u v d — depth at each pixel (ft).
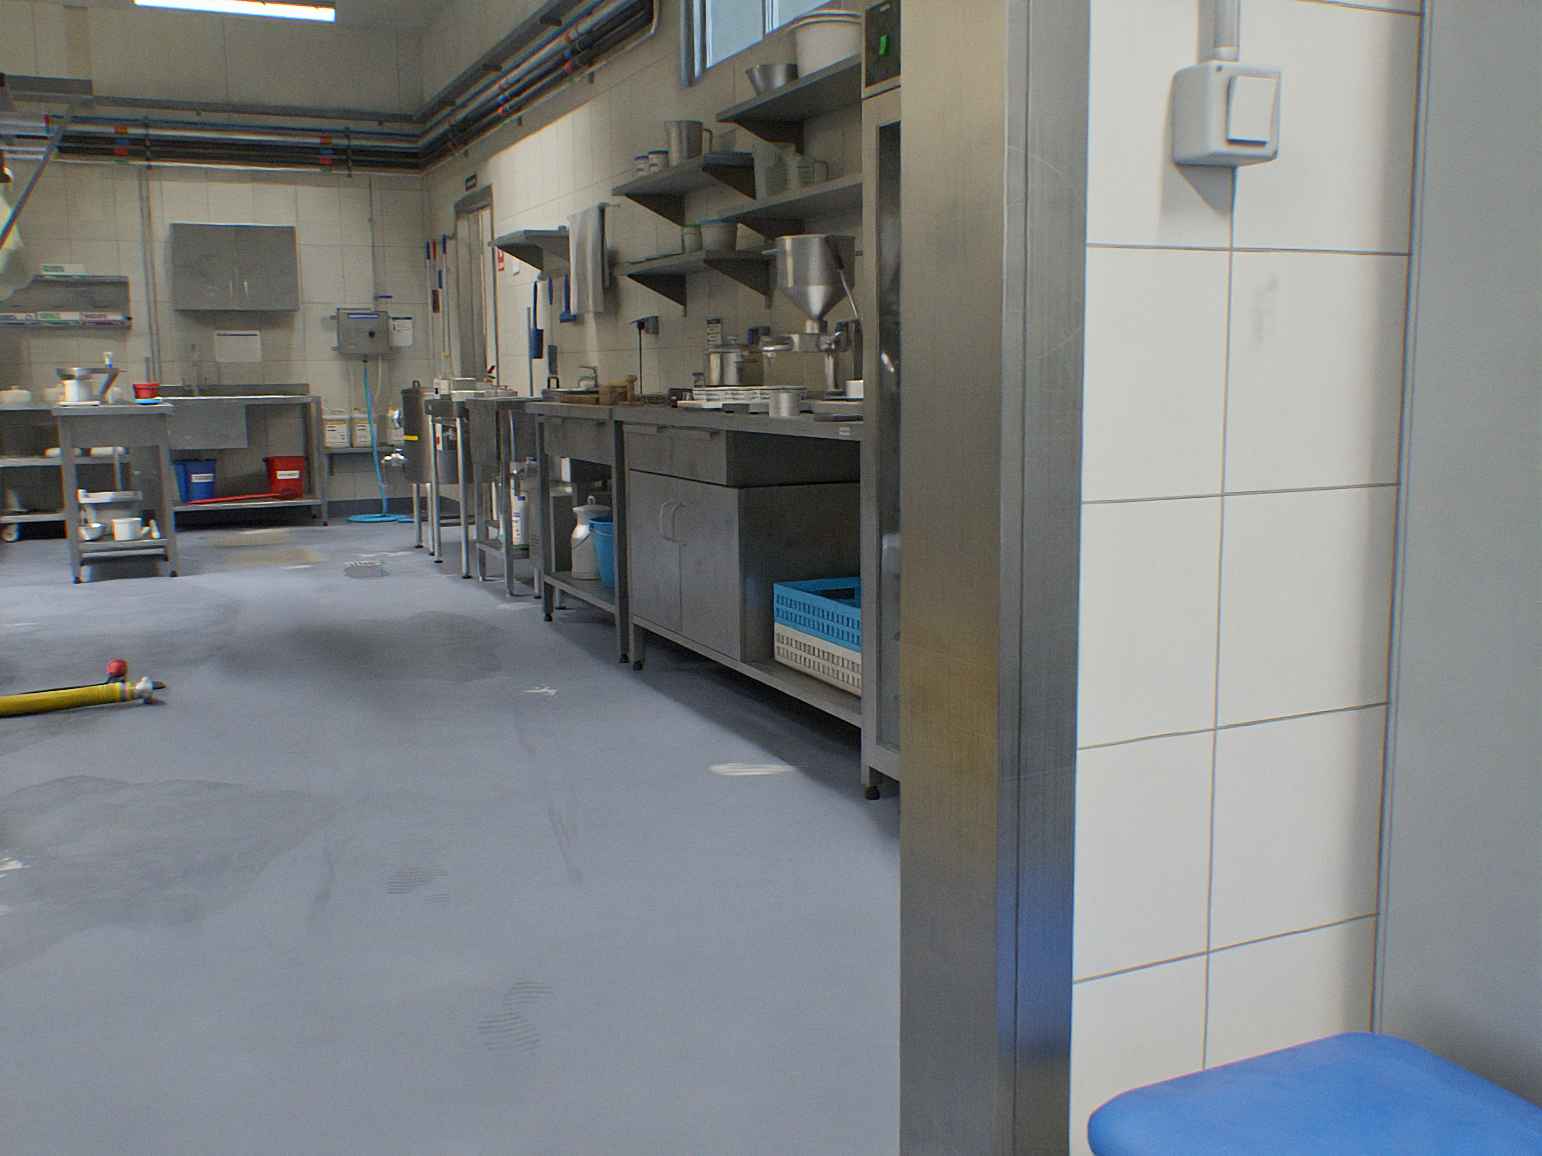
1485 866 3.887
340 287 33.480
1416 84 4.045
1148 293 3.751
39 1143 6.408
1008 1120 3.882
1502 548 3.772
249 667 16.748
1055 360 3.641
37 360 31.083
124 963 8.359
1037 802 3.788
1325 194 3.957
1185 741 3.990
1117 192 3.673
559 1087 6.850
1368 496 4.162
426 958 8.376
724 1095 6.755
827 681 12.404
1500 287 3.724
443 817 11.021
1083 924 3.919
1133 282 3.727
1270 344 3.942
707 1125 6.489
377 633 18.826
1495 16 3.683
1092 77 3.599
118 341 31.690
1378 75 3.984
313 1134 6.455
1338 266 4.008
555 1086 6.860
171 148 31.657
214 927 8.886
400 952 8.467
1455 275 3.844
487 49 28.267
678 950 8.445
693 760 12.534
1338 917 4.322
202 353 32.427
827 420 11.256
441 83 32.045
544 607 19.500
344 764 12.548
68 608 21.171
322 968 8.254
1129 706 3.893
